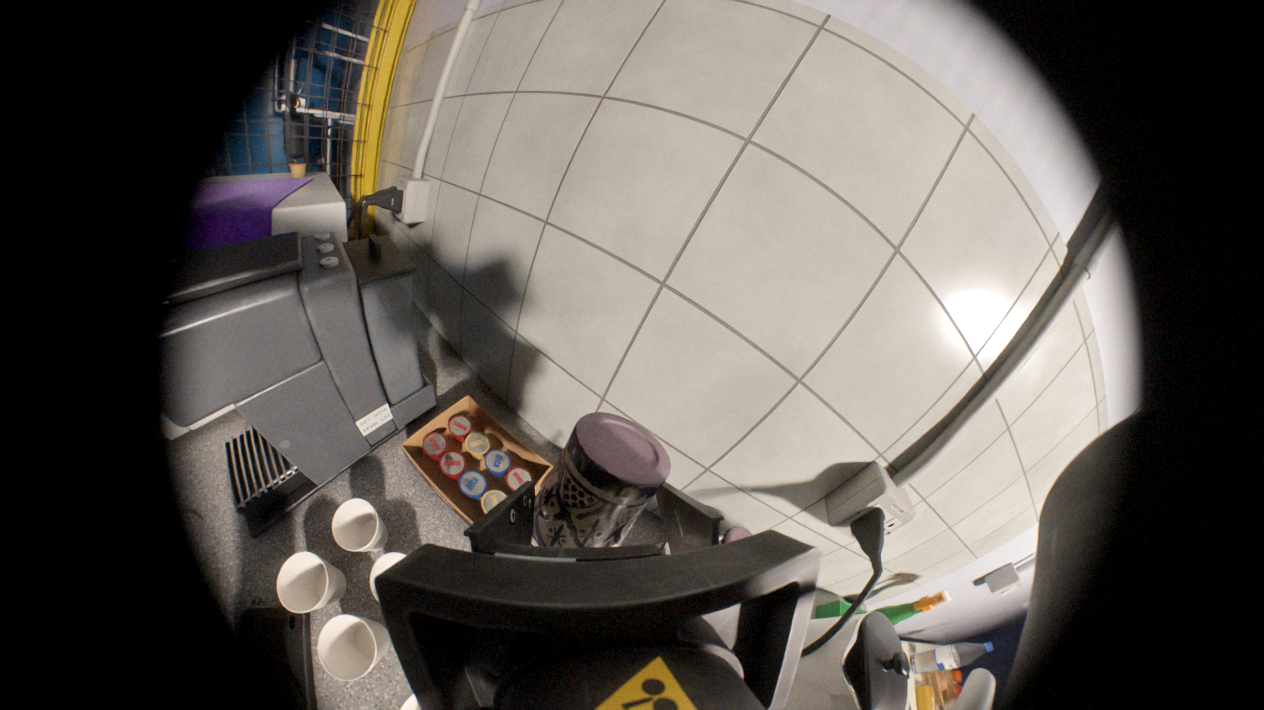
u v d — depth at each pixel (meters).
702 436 0.266
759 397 0.224
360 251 0.135
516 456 0.325
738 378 0.225
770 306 0.188
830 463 0.221
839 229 0.138
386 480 0.186
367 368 0.155
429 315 0.398
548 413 0.347
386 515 0.160
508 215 0.234
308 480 0.104
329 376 0.112
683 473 0.300
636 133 0.156
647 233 0.198
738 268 0.185
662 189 0.176
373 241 0.133
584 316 0.256
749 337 0.205
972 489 0.142
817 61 0.072
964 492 0.149
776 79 0.095
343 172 0.439
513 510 0.080
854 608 0.114
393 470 0.201
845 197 0.124
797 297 0.176
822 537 0.269
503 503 0.077
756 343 0.205
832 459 0.218
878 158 0.096
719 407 0.244
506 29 0.102
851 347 0.172
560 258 0.237
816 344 0.184
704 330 0.218
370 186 0.306
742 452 0.256
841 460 0.215
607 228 0.207
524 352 0.314
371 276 0.126
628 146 0.164
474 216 0.252
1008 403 0.097
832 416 0.202
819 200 0.135
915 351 0.144
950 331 0.120
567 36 0.107
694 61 0.105
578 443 0.106
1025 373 0.079
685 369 0.240
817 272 0.161
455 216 0.264
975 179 0.057
